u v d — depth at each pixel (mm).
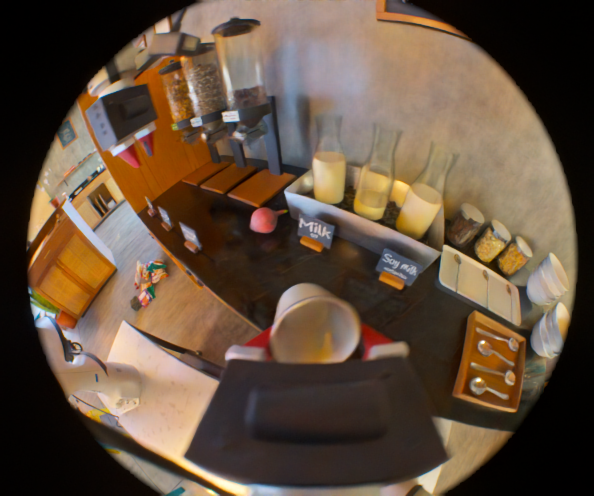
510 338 242
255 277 427
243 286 414
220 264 455
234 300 392
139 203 690
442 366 269
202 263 459
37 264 471
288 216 552
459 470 340
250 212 575
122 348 433
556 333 123
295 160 749
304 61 384
